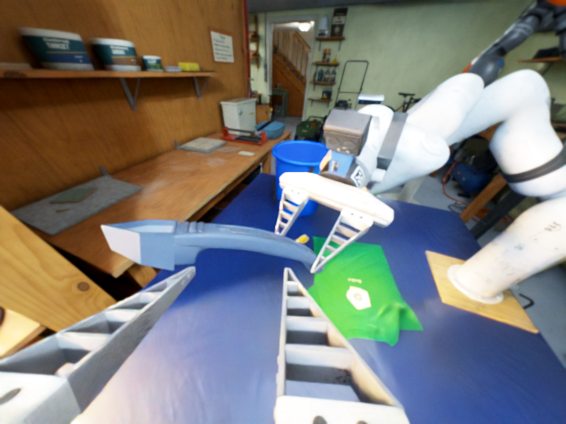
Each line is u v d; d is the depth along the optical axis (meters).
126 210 0.724
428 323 0.475
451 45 2.898
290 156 0.856
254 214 0.817
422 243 0.699
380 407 0.050
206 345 0.426
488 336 0.456
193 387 0.370
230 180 0.959
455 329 0.466
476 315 0.494
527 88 0.359
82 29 0.748
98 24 0.787
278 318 0.475
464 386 0.382
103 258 0.541
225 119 1.643
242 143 1.419
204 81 1.388
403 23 2.945
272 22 3.539
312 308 0.095
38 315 0.365
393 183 0.307
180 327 0.454
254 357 0.410
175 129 1.258
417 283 0.565
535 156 0.384
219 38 1.415
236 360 0.405
